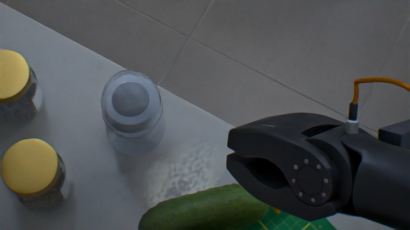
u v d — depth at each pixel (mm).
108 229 877
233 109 1915
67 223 880
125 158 913
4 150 917
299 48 1986
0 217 883
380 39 1997
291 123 712
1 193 895
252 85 1943
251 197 845
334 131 688
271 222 876
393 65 1965
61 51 972
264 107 1917
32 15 2029
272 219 878
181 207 837
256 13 2030
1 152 916
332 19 2022
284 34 2003
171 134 925
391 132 683
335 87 1940
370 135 687
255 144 700
